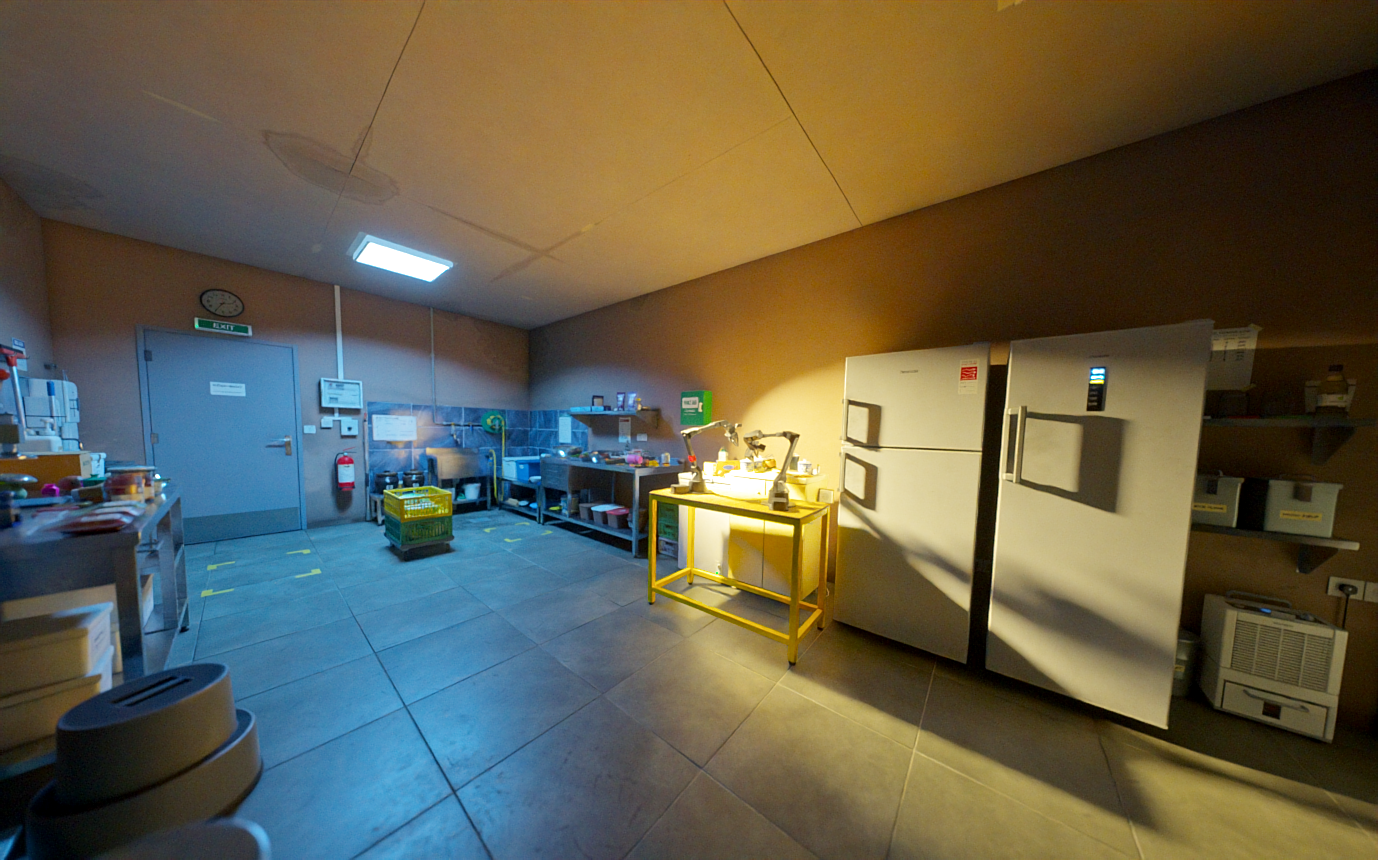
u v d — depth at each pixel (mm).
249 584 2758
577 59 1578
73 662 1209
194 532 3602
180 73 1686
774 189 2391
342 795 1216
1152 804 1253
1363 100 1549
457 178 2360
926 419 1978
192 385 3543
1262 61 1517
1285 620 1559
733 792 1259
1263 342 1722
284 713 1551
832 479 3009
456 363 5261
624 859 1057
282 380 3989
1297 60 1510
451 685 1744
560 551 3654
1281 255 1683
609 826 1142
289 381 4029
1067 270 2117
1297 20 1368
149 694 1106
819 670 1918
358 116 1899
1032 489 1730
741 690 1755
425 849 1068
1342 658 1480
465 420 5386
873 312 2768
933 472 1967
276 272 3909
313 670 1822
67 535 1141
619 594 2739
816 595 2804
